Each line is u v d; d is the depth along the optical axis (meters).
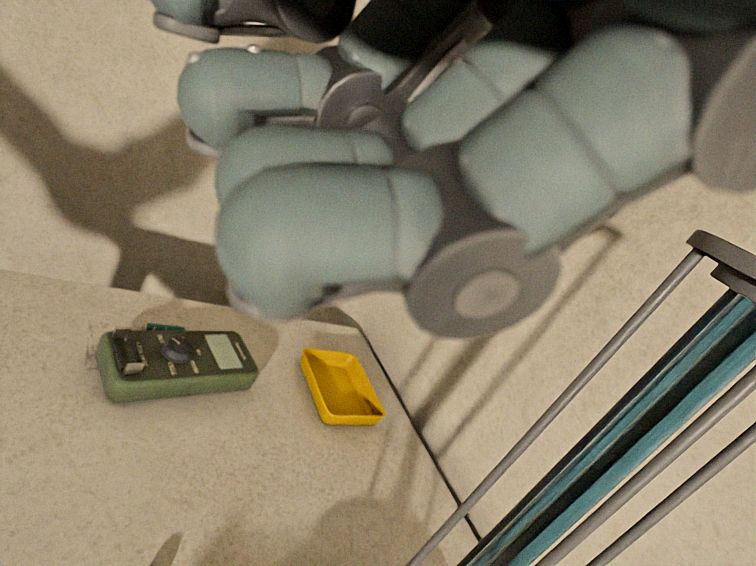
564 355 0.543
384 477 0.571
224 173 0.058
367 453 0.590
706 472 0.224
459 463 0.633
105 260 1.018
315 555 0.440
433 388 0.699
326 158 0.059
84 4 0.744
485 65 0.057
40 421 0.411
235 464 0.477
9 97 0.778
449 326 0.051
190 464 0.451
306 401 0.612
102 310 0.559
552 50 0.054
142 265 1.061
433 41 0.069
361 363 0.757
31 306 0.510
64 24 0.749
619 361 0.492
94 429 0.431
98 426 0.435
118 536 0.368
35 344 0.473
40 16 0.732
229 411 0.531
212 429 0.498
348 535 0.476
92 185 0.914
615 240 0.521
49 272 0.984
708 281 0.441
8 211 0.882
